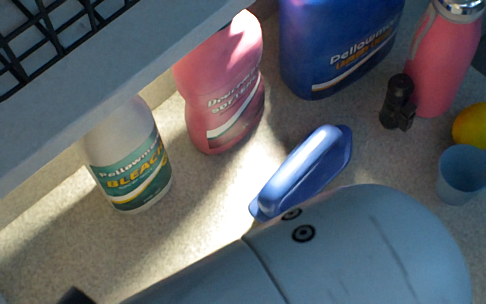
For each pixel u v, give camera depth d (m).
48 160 0.403
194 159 0.881
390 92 0.805
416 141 0.876
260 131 0.893
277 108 0.905
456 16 0.706
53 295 0.817
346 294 0.216
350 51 0.826
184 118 0.906
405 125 0.847
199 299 0.222
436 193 0.846
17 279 0.828
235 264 0.230
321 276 0.218
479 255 0.812
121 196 0.791
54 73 0.410
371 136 0.882
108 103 0.406
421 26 0.762
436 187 0.849
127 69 0.408
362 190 0.242
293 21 0.768
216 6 0.424
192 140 0.870
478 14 0.708
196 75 0.718
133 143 0.711
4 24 0.426
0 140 0.393
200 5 0.425
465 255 0.813
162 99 0.910
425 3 1.450
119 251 0.836
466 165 0.859
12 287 0.824
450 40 0.739
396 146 0.874
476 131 0.823
